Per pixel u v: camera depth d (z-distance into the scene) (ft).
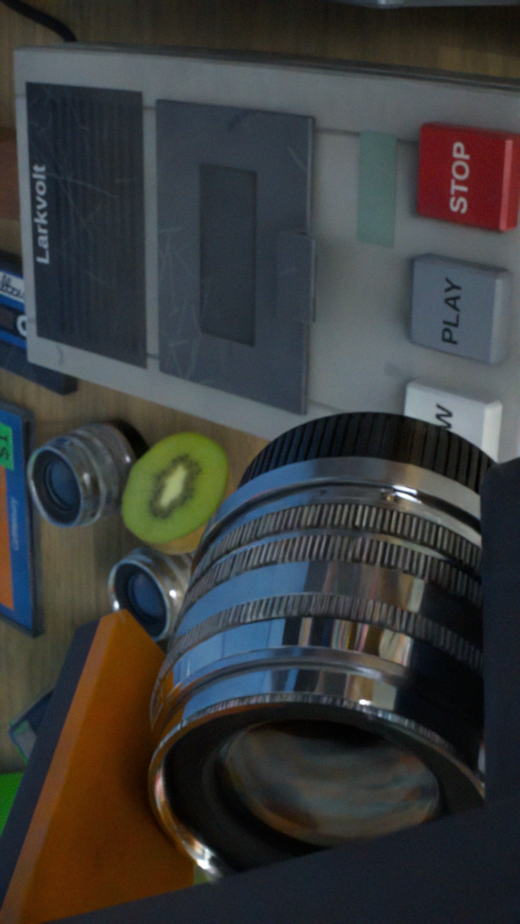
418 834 0.304
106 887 0.471
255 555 0.495
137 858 0.496
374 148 1.437
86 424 2.260
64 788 0.469
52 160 1.831
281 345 1.633
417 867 0.297
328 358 1.603
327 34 1.620
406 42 1.542
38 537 2.471
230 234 1.625
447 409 1.466
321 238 1.542
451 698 0.447
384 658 0.446
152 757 0.488
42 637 2.592
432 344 1.448
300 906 0.309
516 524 0.438
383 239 1.476
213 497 1.955
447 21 1.490
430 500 0.501
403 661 0.447
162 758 0.481
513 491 0.454
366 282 1.519
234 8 1.709
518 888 0.277
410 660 0.448
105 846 0.480
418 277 1.428
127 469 2.121
